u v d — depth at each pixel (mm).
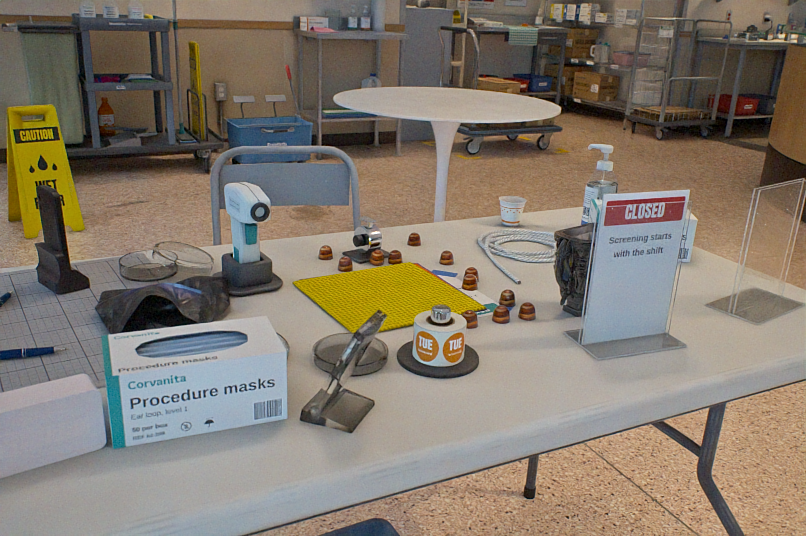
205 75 5431
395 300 1172
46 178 3652
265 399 828
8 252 3432
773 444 2200
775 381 1044
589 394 930
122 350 803
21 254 3415
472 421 860
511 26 7844
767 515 1891
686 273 1364
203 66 5404
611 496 1936
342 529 1478
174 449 783
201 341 846
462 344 976
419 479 801
